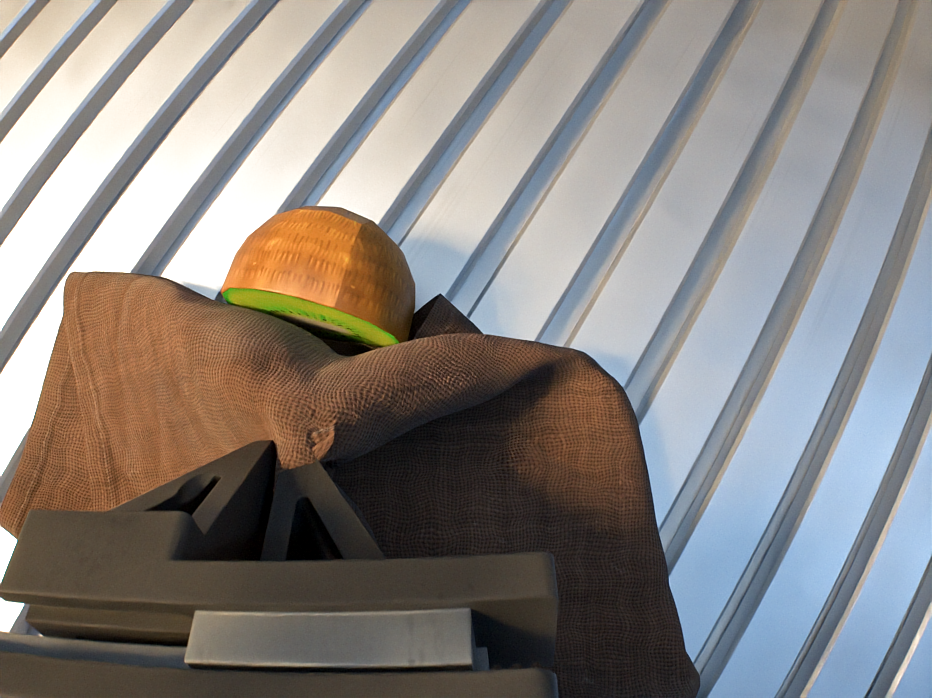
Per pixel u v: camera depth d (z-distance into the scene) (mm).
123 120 242
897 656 212
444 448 208
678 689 179
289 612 93
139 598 92
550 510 200
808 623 209
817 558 214
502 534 198
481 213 236
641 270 234
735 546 214
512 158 241
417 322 223
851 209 242
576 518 200
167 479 205
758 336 230
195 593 93
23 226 232
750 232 238
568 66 250
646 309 231
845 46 259
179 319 177
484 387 183
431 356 174
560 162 255
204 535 108
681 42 255
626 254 235
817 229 252
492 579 92
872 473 220
